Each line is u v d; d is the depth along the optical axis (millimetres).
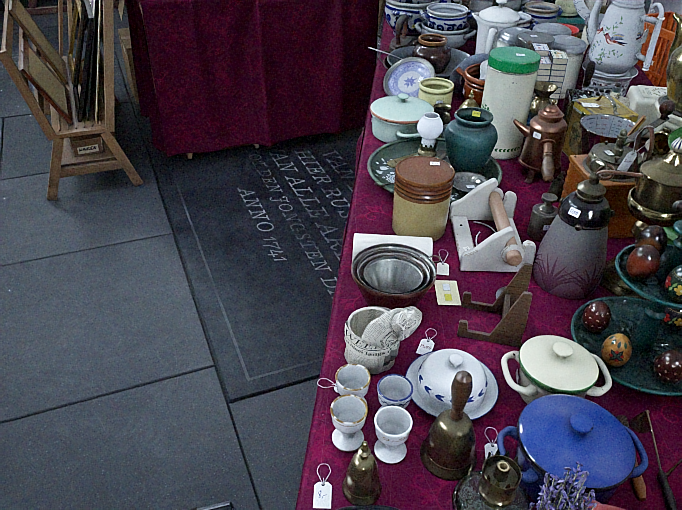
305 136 3276
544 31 1820
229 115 2938
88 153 2746
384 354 906
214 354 2011
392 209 1313
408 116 1503
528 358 873
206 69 2759
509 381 868
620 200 1186
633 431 867
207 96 2816
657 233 875
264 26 2734
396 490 786
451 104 1760
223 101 2886
